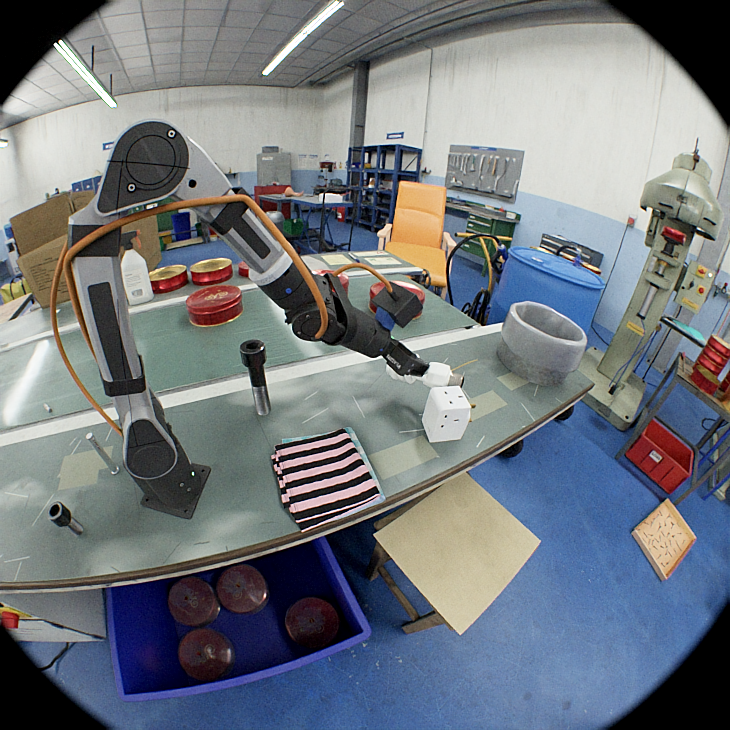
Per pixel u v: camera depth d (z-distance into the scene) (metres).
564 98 2.186
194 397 0.514
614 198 2.275
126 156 0.129
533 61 2.205
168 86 4.314
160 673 0.403
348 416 0.509
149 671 0.371
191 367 0.595
